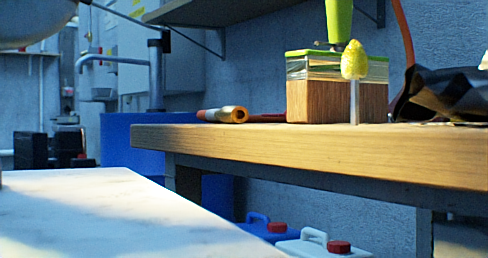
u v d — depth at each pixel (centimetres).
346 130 37.9
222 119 64.9
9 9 29.2
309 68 52.8
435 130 31.2
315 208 144.7
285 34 155.8
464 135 29.4
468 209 34.1
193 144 60.1
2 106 627.9
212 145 56.0
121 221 28.3
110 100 295.4
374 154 35.5
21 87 637.3
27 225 27.4
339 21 56.2
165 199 36.1
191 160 70.7
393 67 119.5
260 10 158.8
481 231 33.0
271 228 133.0
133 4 217.2
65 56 657.5
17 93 635.3
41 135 260.2
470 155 29.1
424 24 111.8
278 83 159.3
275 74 160.6
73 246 22.8
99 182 46.1
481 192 28.7
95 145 339.9
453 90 31.6
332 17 56.4
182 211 31.3
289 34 154.0
